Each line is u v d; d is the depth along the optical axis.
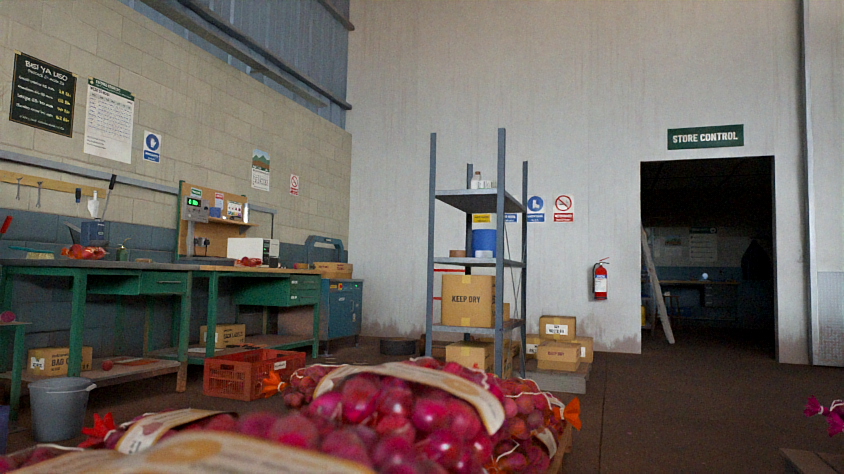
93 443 1.372
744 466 2.455
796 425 3.208
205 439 0.551
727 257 10.657
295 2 6.652
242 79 5.517
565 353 4.126
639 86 6.560
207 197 4.897
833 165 5.687
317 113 7.146
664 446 2.728
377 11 7.853
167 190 4.522
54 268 3.034
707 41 6.343
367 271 7.597
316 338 5.317
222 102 5.234
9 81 3.390
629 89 6.596
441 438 0.788
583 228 6.657
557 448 1.988
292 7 6.589
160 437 1.160
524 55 7.069
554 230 6.773
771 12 6.143
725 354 6.456
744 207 10.621
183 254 4.757
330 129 7.244
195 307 4.893
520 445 1.786
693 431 3.021
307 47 6.913
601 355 6.097
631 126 6.557
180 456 0.505
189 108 4.825
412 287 7.354
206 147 5.034
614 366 5.314
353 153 7.812
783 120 6.021
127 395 3.562
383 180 7.619
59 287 3.691
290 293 4.892
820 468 2.026
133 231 4.262
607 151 6.629
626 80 6.616
